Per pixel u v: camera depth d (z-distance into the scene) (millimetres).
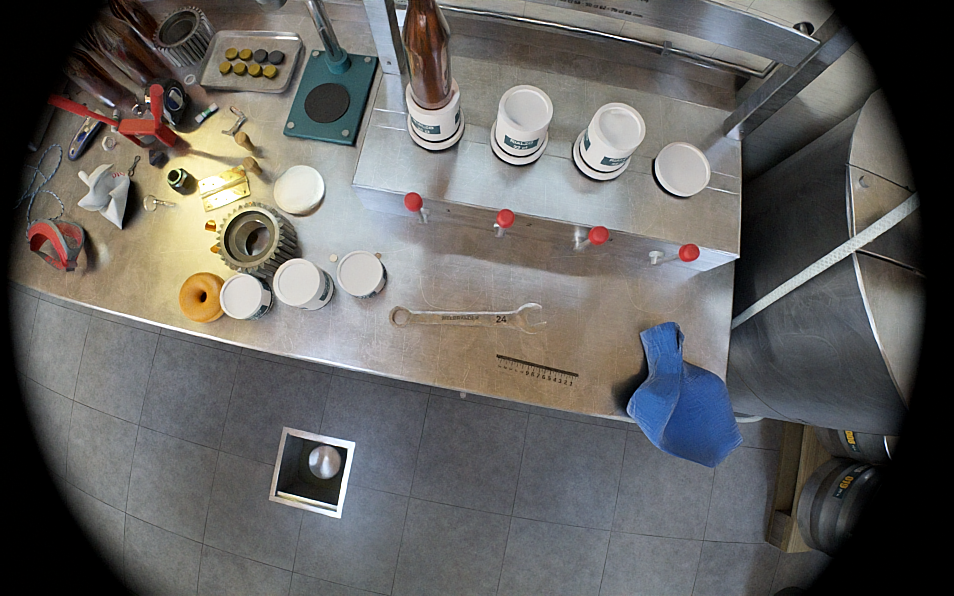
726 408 686
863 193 529
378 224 753
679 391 627
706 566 1442
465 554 1457
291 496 1514
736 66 750
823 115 820
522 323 711
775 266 707
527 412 1556
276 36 825
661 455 1526
